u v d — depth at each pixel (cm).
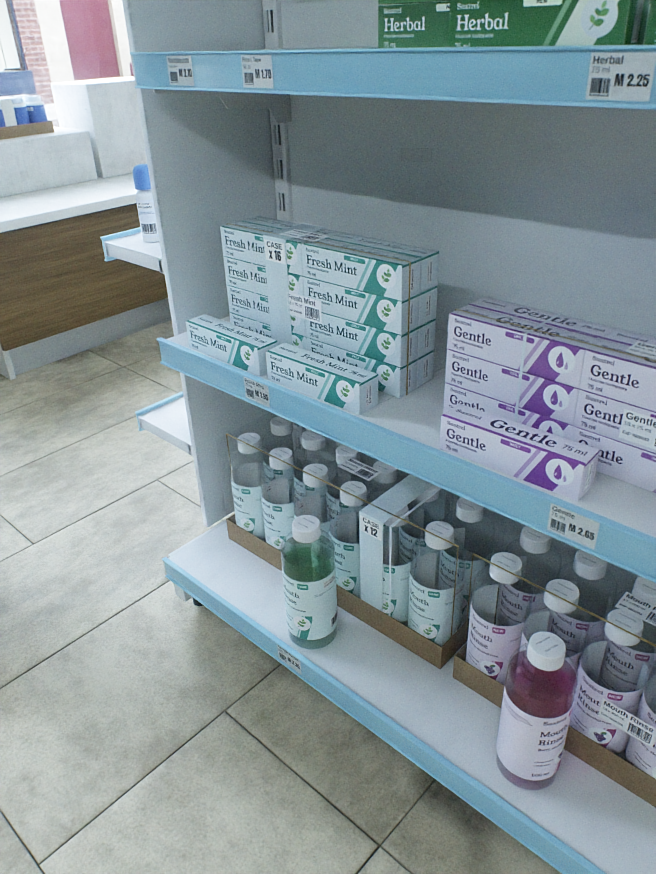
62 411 194.0
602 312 82.5
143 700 108.8
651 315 78.7
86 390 205.0
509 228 86.5
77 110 238.9
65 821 92.3
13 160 220.6
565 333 66.7
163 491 158.3
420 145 90.5
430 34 64.2
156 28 88.1
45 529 147.6
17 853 88.8
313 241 83.1
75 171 236.5
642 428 62.2
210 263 106.4
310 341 88.6
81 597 129.3
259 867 86.4
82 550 141.1
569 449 63.8
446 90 57.6
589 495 64.2
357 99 94.3
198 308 107.5
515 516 66.7
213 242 105.5
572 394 65.9
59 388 206.8
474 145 85.3
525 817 75.0
